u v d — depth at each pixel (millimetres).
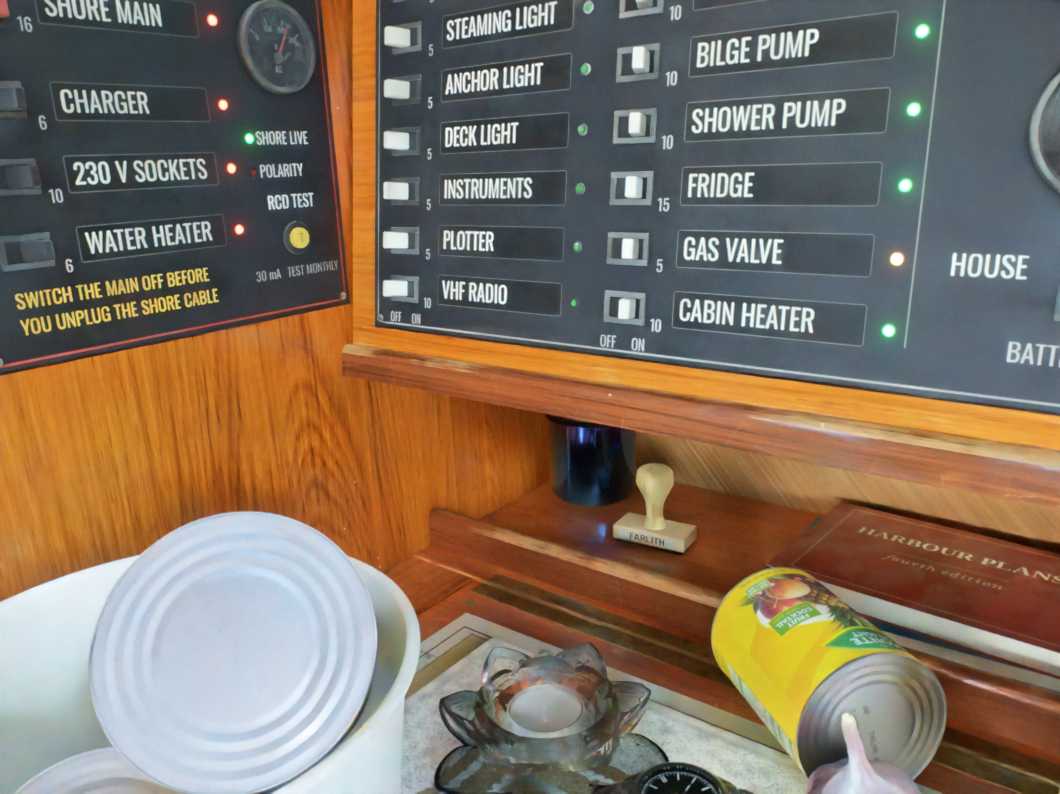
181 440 494
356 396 599
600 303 452
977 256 338
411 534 667
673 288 424
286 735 221
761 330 398
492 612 575
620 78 426
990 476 339
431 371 528
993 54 325
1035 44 316
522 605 581
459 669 500
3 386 412
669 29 407
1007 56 322
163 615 227
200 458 506
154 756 213
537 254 474
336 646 232
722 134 398
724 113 396
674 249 421
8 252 402
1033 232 325
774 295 392
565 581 600
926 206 347
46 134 408
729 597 462
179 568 232
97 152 429
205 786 213
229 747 217
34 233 410
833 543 599
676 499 751
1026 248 327
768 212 389
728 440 409
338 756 227
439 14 496
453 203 508
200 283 486
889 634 516
